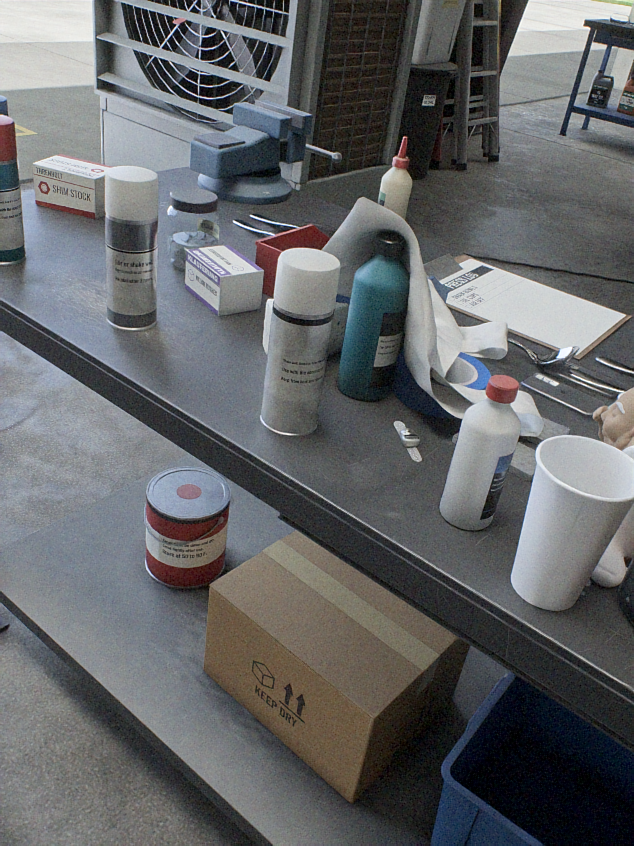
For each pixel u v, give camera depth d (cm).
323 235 128.7
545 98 854.7
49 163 135.5
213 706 139.7
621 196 550.1
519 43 1267.9
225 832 141.8
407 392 95.9
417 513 79.3
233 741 134.5
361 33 300.6
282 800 126.8
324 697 122.3
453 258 142.4
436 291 110.2
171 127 339.9
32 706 158.0
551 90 906.6
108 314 104.0
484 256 413.0
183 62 314.8
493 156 582.2
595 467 69.4
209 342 104.0
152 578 163.6
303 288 78.3
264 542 177.1
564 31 1537.4
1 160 108.0
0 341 276.2
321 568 140.5
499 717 130.0
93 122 535.8
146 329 104.7
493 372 107.2
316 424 89.7
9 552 164.6
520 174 566.5
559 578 67.6
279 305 80.6
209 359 100.2
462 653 137.5
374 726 117.4
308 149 165.8
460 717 144.5
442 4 463.0
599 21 653.8
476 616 71.8
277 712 133.0
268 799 126.7
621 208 524.2
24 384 255.3
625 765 132.4
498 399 71.2
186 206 116.5
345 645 126.5
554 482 63.0
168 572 160.1
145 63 341.7
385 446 88.7
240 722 137.7
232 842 140.5
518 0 590.6
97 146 489.9
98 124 533.2
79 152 474.5
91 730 155.2
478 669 154.4
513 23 604.3
